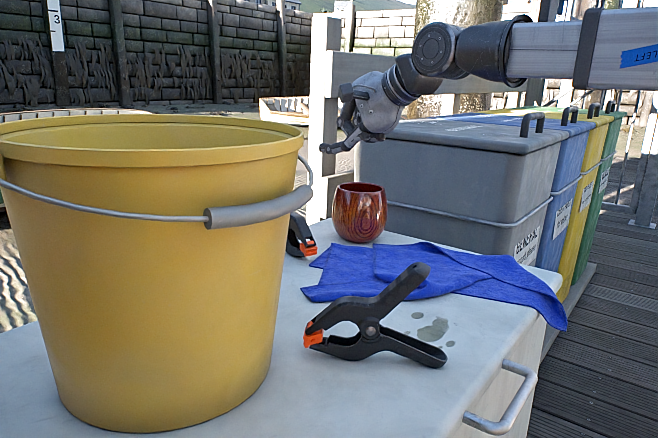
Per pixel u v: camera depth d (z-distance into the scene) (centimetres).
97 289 37.3
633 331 174.3
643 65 47.7
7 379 49.4
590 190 173.6
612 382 144.3
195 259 37.9
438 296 71.6
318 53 108.9
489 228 98.7
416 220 108.2
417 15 245.8
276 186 41.7
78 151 32.9
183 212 36.1
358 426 44.7
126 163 33.3
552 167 115.1
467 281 74.7
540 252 131.4
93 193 34.3
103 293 37.4
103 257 36.2
